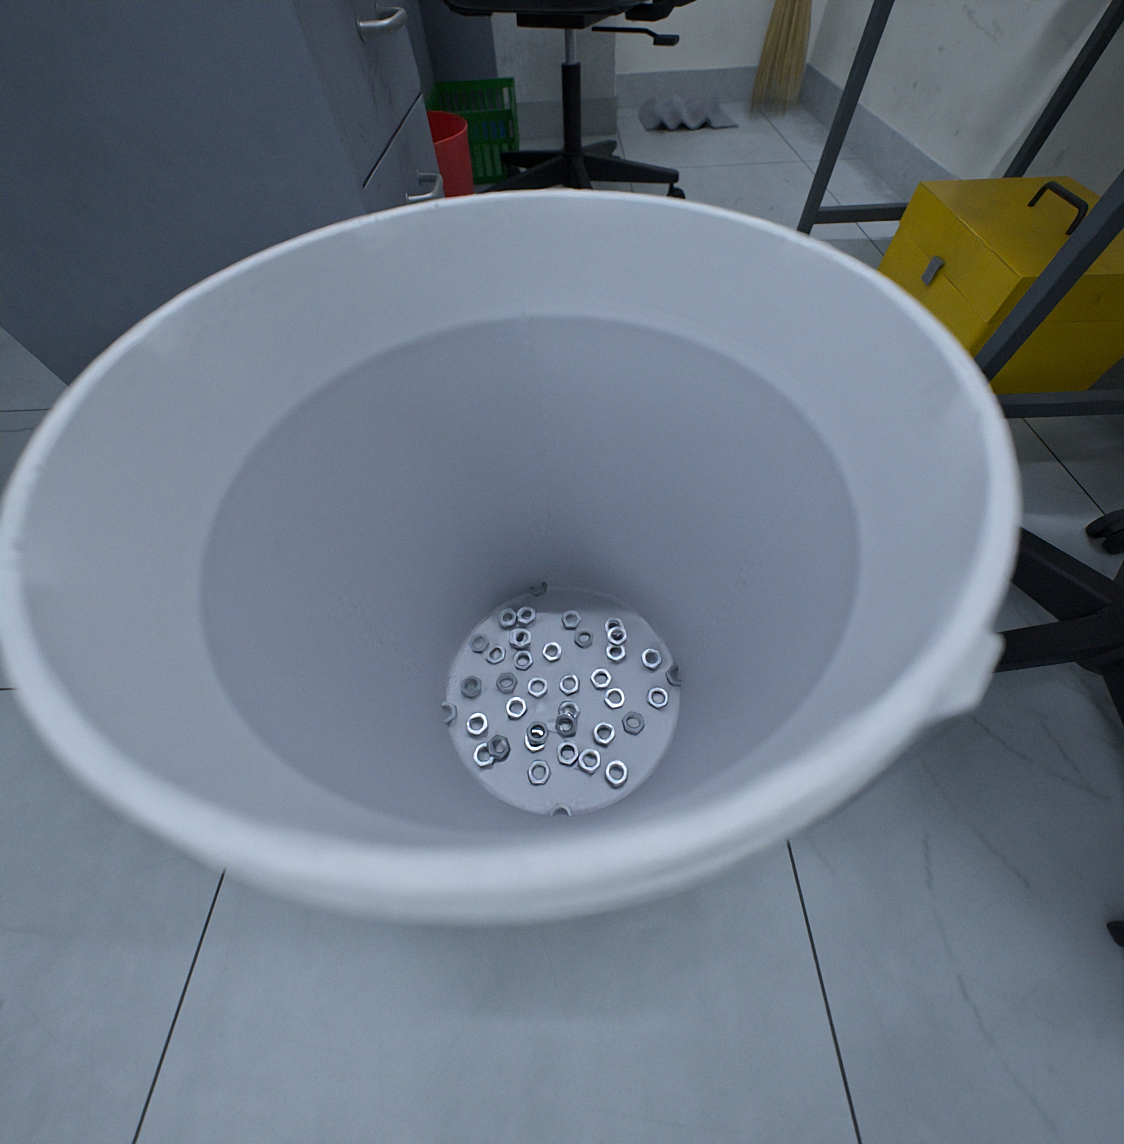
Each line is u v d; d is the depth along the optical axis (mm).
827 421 244
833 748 97
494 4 879
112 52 390
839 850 451
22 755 529
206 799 100
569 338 340
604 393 371
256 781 132
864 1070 369
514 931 426
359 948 423
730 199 1327
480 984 406
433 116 931
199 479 227
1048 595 497
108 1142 362
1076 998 388
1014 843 450
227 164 455
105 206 482
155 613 176
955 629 111
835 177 1391
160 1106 372
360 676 344
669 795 183
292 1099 372
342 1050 386
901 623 141
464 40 1455
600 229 280
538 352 350
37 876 463
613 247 286
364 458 340
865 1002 391
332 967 416
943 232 733
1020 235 663
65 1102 375
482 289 309
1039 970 398
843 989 396
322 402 295
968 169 1084
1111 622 438
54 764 522
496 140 1648
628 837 90
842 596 210
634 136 1667
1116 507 670
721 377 306
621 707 533
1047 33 898
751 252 248
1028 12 933
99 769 100
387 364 316
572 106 1120
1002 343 528
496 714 533
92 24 377
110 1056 389
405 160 621
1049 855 443
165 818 94
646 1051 380
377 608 394
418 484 396
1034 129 856
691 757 320
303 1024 396
